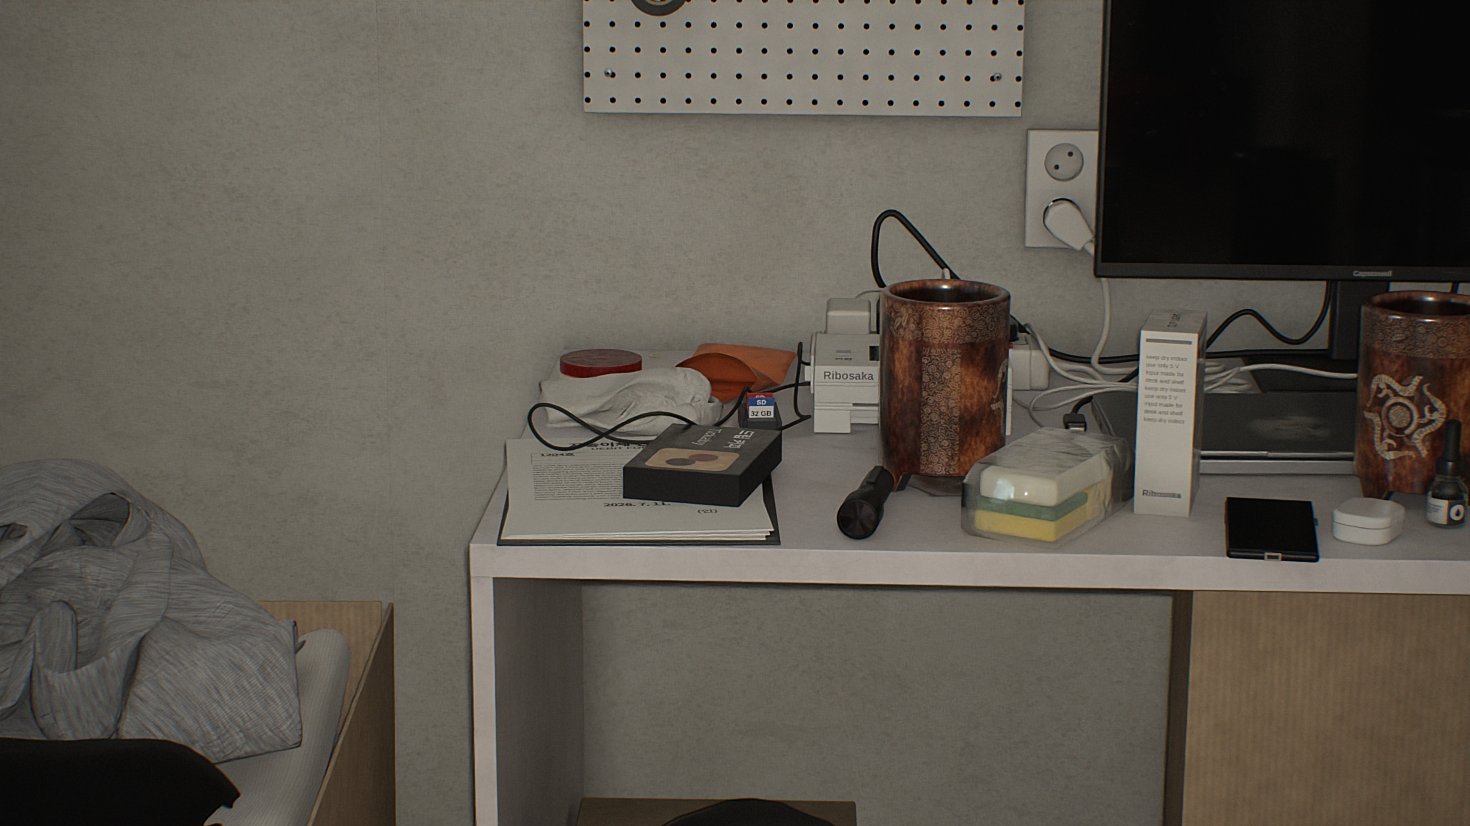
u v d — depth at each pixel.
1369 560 2.113
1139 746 2.892
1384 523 2.139
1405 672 2.227
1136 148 2.615
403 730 2.926
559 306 2.800
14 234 2.808
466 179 2.771
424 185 2.775
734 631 2.880
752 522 2.180
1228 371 2.622
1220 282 2.762
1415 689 2.231
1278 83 2.593
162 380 2.840
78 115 2.773
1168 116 2.605
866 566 2.133
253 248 2.800
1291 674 2.232
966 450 2.257
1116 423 2.427
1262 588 2.122
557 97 2.746
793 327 2.795
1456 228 2.620
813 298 2.786
